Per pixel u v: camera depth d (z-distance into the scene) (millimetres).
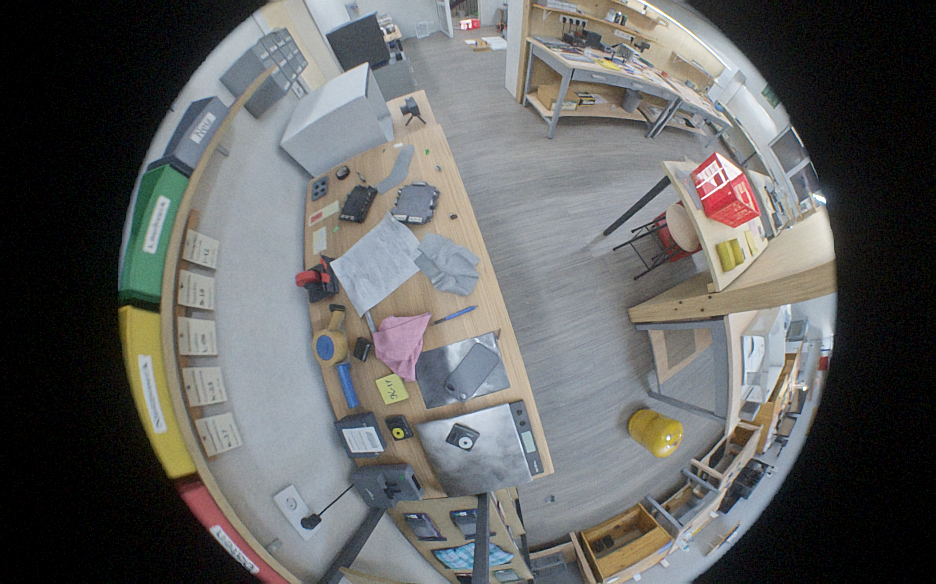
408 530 478
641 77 829
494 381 545
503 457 483
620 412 1308
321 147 592
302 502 246
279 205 534
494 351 555
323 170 707
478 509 428
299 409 433
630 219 1529
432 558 441
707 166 521
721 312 582
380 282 598
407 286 593
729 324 534
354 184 661
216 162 212
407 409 542
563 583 609
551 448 1300
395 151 674
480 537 311
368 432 463
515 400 535
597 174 1604
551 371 1392
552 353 1410
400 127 878
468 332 568
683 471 1068
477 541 297
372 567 237
